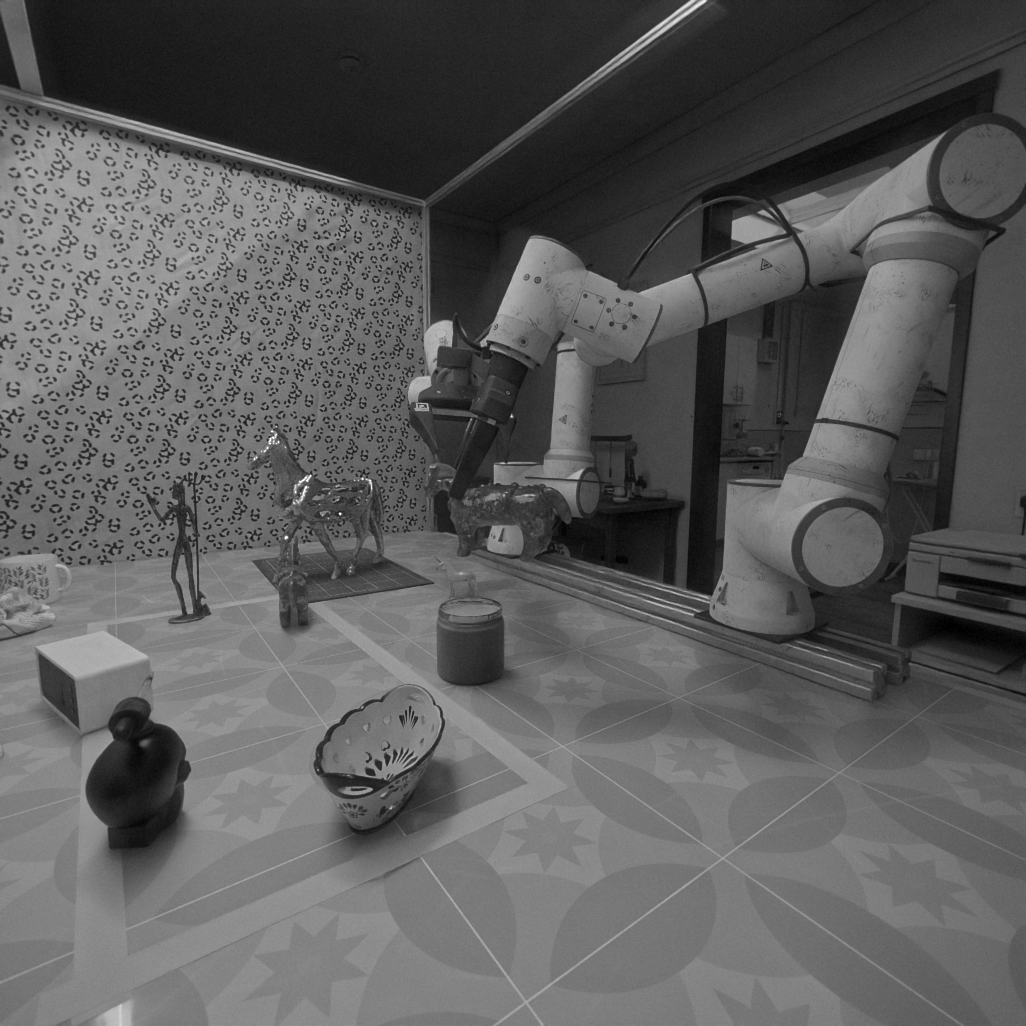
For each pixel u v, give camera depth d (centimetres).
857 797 50.5
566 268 66.8
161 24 223.3
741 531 79.5
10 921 37.3
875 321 64.4
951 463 204.8
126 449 138.9
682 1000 32.3
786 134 247.8
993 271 192.3
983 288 194.8
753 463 572.2
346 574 127.3
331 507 121.5
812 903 39.0
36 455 129.0
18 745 58.3
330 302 163.7
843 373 66.6
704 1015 31.4
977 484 200.0
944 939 36.3
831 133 232.3
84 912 38.0
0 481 125.9
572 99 118.8
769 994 32.6
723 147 273.6
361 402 172.3
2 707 66.4
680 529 311.5
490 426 67.1
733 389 582.4
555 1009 31.7
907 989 33.0
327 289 162.8
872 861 42.9
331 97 271.2
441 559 146.2
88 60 245.1
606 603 105.2
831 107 231.6
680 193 296.1
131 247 135.1
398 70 250.9
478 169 150.4
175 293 141.3
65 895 39.4
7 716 64.3
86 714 60.1
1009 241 188.3
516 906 38.7
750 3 211.1
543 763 55.5
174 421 144.2
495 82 259.1
